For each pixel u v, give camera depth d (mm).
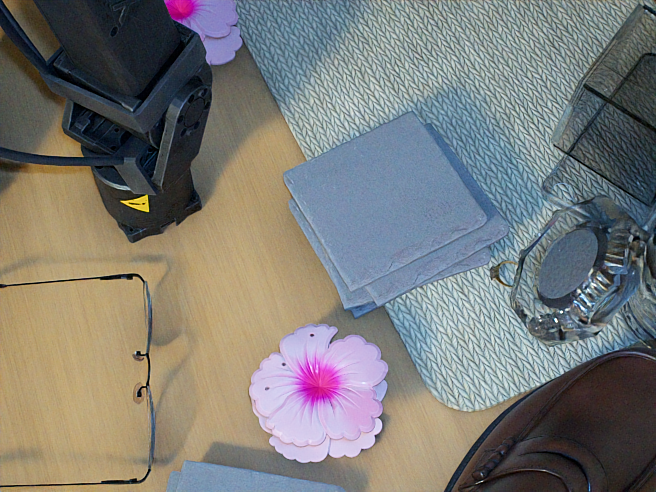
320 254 803
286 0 914
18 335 791
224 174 846
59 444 754
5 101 881
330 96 870
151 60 698
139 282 807
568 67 877
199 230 825
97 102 716
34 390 772
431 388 761
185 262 813
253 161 850
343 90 873
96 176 780
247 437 753
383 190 794
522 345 773
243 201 835
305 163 808
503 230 785
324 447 744
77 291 805
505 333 777
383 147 810
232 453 748
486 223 787
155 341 786
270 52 891
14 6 923
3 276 812
